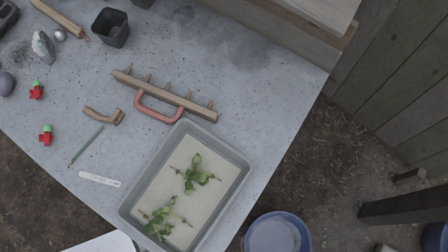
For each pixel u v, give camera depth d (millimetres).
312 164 1763
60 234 1684
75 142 930
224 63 983
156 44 1005
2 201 1734
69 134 937
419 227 1646
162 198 876
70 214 1714
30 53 1014
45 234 1683
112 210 878
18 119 953
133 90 967
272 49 992
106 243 978
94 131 937
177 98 906
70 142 930
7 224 1697
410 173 1537
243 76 971
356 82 1524
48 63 987
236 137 924
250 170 850
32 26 1044
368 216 1519
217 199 873
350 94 1644
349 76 1528
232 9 972
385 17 1071
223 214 823
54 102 964
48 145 909
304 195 1721
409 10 962
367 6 1095
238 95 956
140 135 931
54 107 960
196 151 908
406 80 1242
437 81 1104
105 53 1002
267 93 955
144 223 861
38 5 1018
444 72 1042
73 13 1049
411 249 1614
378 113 1583
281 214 1487
